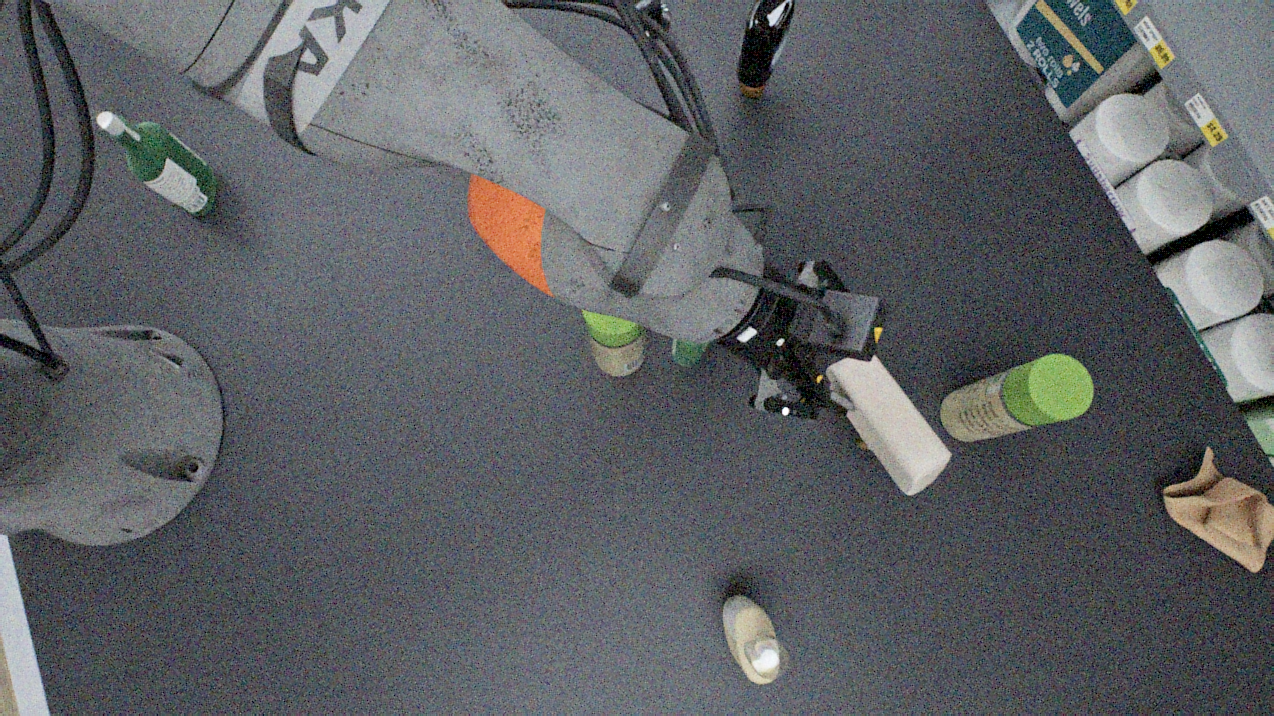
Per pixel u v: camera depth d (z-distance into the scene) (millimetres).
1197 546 767
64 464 631
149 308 828
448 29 360
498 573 762
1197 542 768
